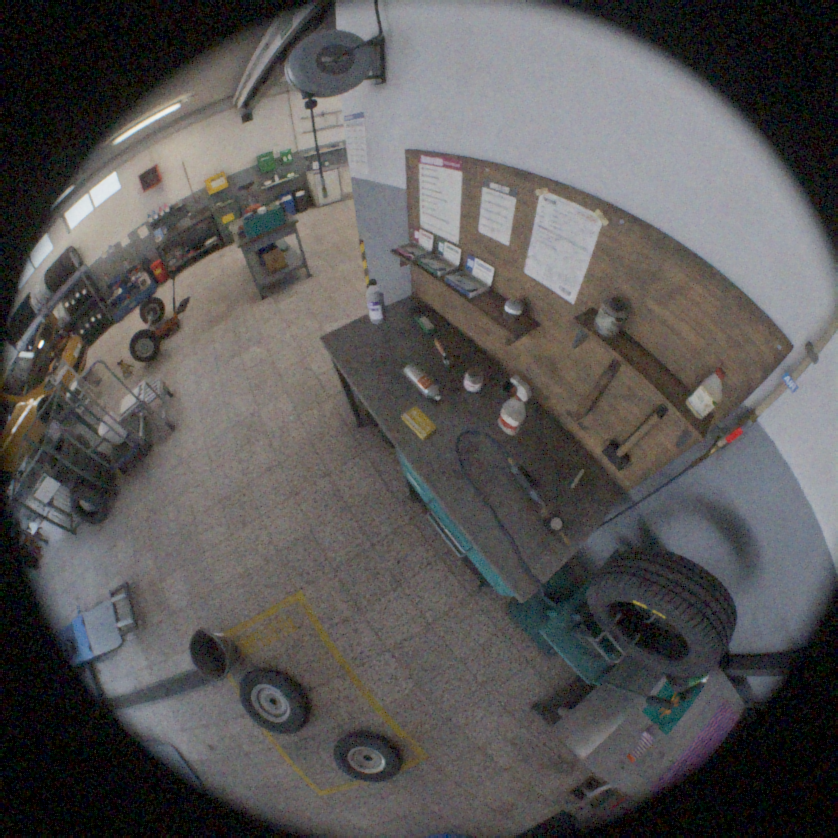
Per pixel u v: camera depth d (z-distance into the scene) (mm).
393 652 1356
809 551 280
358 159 1221
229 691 1056
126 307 3468
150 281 3690
